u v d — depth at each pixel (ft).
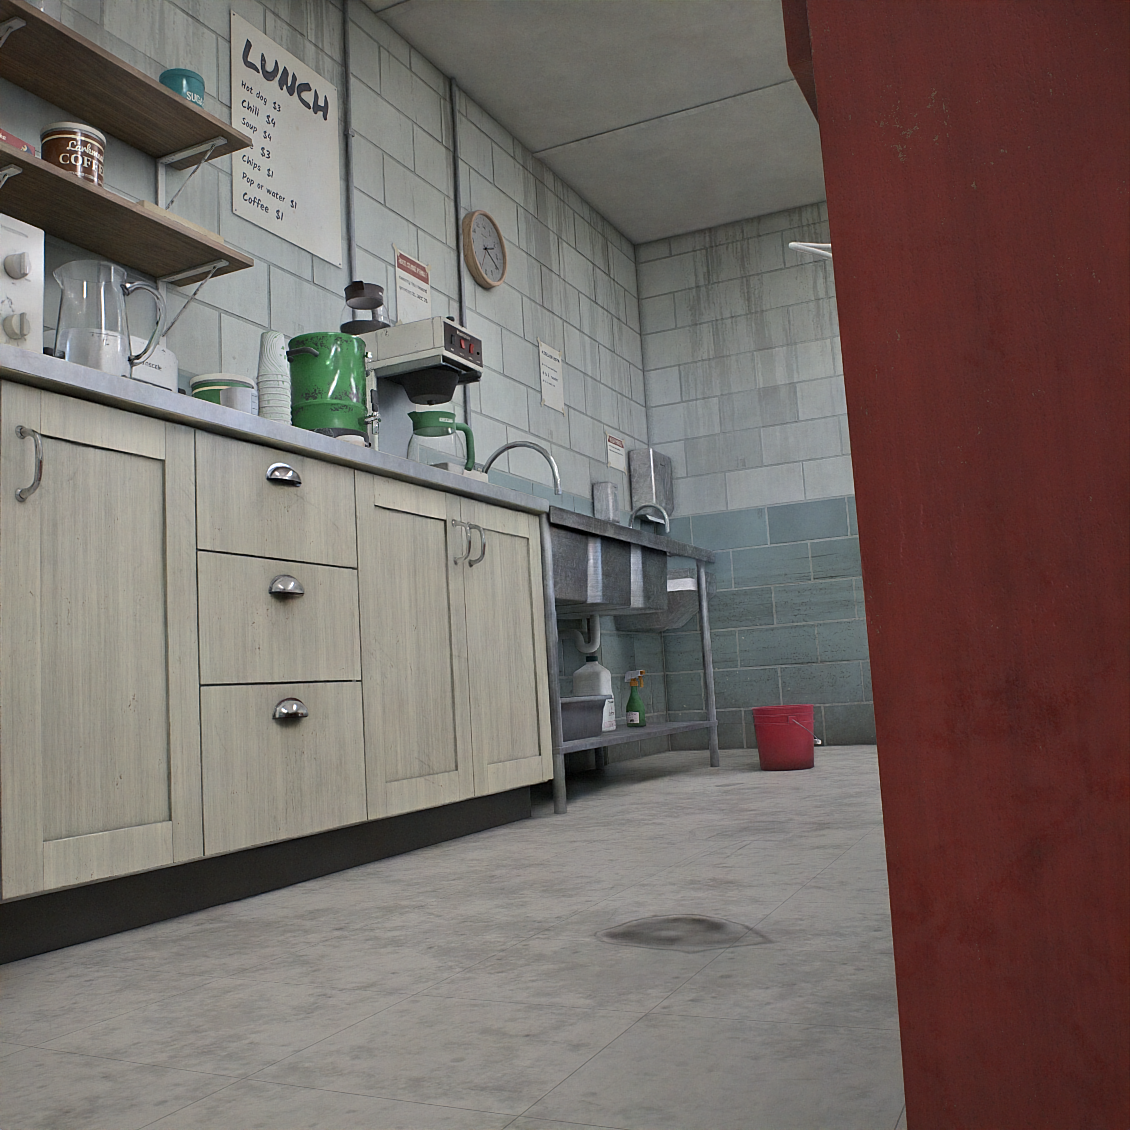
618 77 14.163
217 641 6.424
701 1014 3.878
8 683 5.125
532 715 10.009
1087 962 1.701
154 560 6.077
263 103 10.437
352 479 7.816
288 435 7.070
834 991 4.052
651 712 18.118
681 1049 3.517
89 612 5.633
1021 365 1.817
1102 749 1.717
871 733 17.266
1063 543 1.767
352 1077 3.423
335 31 11.717
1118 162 1.774
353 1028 3.943
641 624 16.861
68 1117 3.173
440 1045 3.699
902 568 1.874
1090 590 1.744
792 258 18.446
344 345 9.113
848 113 1.978
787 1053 3.414
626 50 13.553
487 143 14.779
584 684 13.405
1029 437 1.802
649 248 19.602
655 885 6.431
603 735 12.454
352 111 11.866
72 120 8.313
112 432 5.861
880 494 1.901
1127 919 1.681
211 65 9.838
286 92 10.785
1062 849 1.730
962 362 1.858
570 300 16.814
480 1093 3.228
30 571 5.301
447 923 5.695
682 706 18.647
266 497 6.953
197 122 8.547
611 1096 3.145
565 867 7.271
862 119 1.966
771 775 13.055
